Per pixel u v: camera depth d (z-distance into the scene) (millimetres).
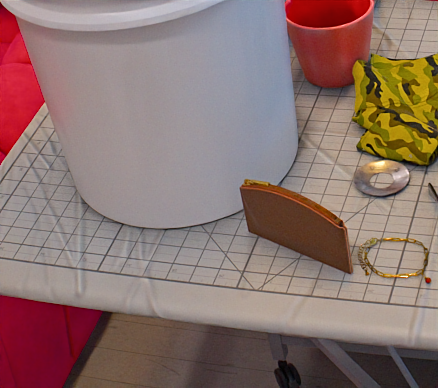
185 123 1129
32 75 2033
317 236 1122
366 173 1254
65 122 1166
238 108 1154
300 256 1157
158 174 1161
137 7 1043
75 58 1087
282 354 2143
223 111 1143
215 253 1173
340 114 1353
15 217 1249
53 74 1123
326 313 1087
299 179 1260
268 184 1131
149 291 1133
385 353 2074
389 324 1066
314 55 1363
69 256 1187
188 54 1087
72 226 1228
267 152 1215
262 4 1132
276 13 1168
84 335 2232
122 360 2286
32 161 1333
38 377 2020
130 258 1177
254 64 1148
